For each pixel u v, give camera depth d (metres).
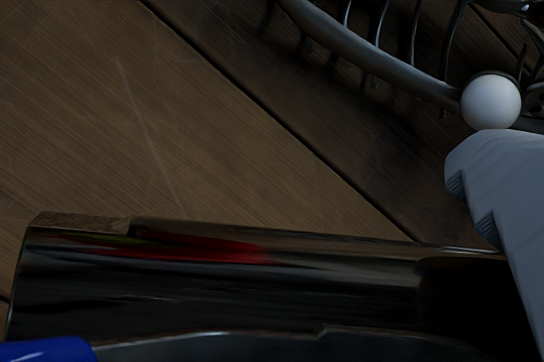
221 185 0.160
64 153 0.144
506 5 0.177
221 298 0.079
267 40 0.168
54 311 0.076
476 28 0.203
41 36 0.143
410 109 0.189
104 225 0.087
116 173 0.149
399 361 0.073
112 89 0.149
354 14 0.182
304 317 0.079
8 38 0.139
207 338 0.070
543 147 0.077
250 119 0.165
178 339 0.068
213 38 0.161
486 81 0.171
